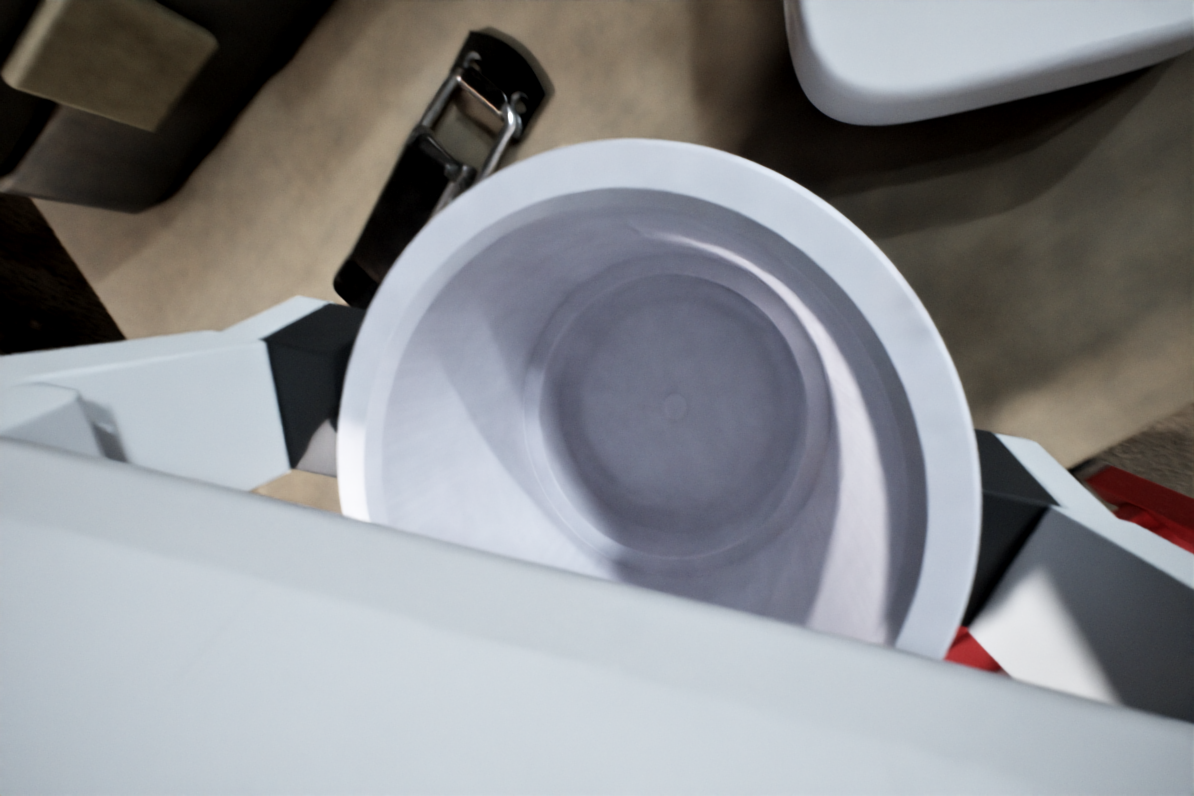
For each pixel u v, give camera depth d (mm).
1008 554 57
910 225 109
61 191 138
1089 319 103
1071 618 52
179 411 58
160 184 153
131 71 118
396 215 130
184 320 168
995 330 108
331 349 63
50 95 113
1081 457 107
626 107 121
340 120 142
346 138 142
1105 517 53
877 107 93
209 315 165
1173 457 799
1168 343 101
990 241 106
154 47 117
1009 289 106
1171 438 796
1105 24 80
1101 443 106
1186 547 631
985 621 60
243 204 155
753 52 112
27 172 129
